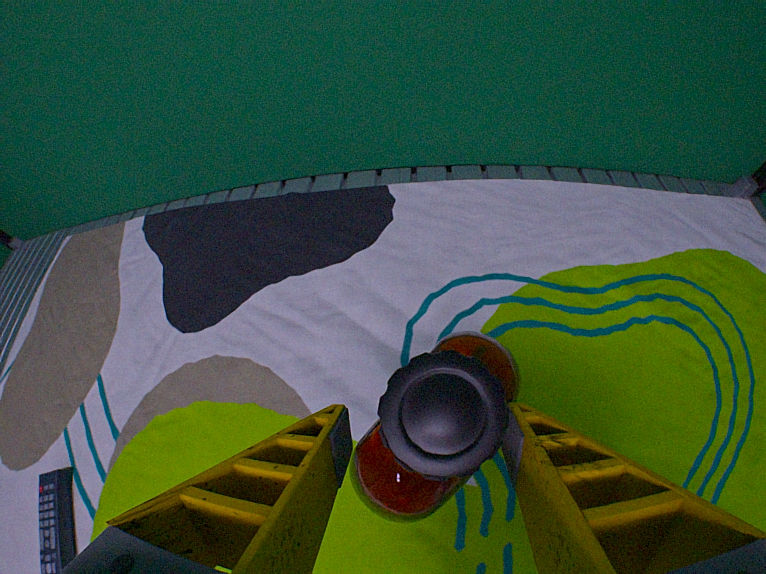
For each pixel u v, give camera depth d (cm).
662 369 24.7
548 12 21.7
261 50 26.0
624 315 28.1
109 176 39.3
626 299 28.9
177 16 20.9
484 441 6.1
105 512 22.0
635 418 23.0
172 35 22.6
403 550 20.4
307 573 5.4
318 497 6.8
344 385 28.1
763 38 16.6
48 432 26.8
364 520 21.9
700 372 23.6
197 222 42.1
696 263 29.7
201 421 27.2
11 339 36.3
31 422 27.6
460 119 34.6
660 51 22.2
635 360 25.6
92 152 34.3
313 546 6.0
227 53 25.7
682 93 25.7
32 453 25.2
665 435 21.6
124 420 27.5
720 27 17.7
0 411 28.7
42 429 27.1
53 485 21.1
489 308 30.4
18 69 19.8
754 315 25.1
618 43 22.8
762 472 17.2
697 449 20.2
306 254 36.1
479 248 34.0
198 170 40.9
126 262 40.4
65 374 31.3
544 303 29.9
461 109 33.3
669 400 23.1
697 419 21.5
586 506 5.7
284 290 34.0
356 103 32.9
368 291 32.8
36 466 24.3
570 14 21.4
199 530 5.2
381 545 20.7
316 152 39.6
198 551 5.1
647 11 19.0
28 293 41.9
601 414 23.8
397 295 32.2
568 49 24.7
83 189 40.9
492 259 33.1
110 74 24.5
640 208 34.8
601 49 23.9
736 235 30.9
